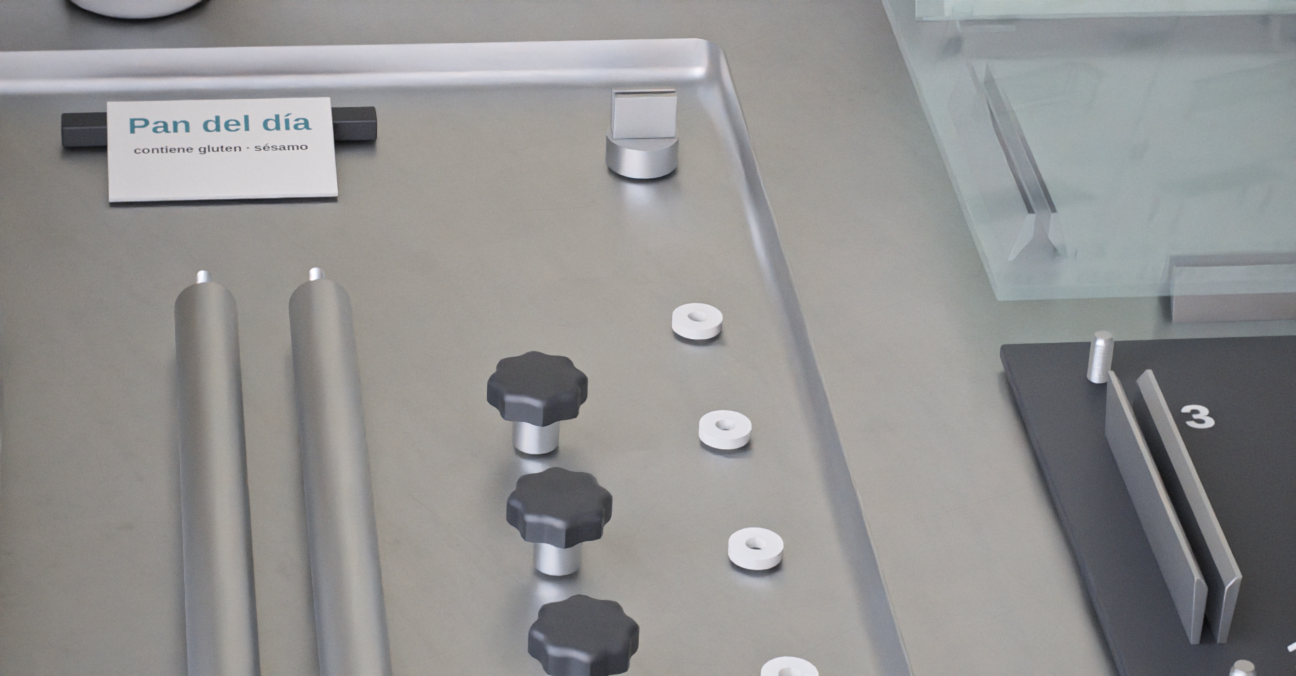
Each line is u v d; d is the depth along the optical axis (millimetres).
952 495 1274
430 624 1196
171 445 1275
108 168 1416
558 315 1356
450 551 1230
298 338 1301
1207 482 1272
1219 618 1192
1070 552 1249
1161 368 1332
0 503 1241
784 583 1224
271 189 1414
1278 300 1378
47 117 1462
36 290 1354
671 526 1248
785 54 1539
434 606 1204
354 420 1256
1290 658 1190
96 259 1374
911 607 1219
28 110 1466
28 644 1177
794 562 1234
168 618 1192
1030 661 1197
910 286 1389
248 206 1411
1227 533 1247
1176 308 1374
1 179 1420
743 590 1219
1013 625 1213
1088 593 1230
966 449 1299
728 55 1536
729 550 1230
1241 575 1182
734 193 1436
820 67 1531
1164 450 1251
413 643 1187
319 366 1279
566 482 1216
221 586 1169
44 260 1372
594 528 1204
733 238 1408
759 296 1374
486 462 1275
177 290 1359
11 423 1281
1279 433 1300
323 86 1490
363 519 1207
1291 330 1375
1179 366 1334
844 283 1388
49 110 1467
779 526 1251
